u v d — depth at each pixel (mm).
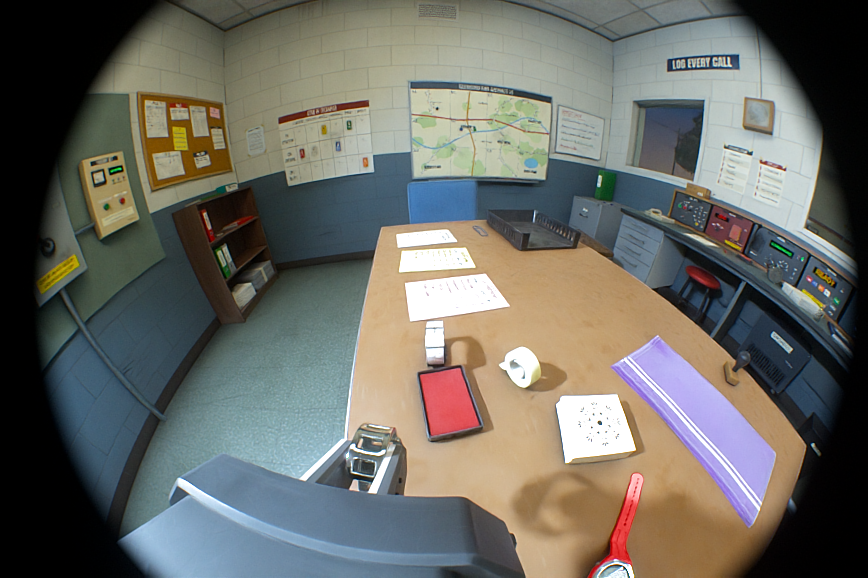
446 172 2127
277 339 1383
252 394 986
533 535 143
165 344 848
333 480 74
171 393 807
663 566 68
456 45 1421
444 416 263
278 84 1297
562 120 1942
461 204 1333
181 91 651
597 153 2190
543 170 2250
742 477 93
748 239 785
